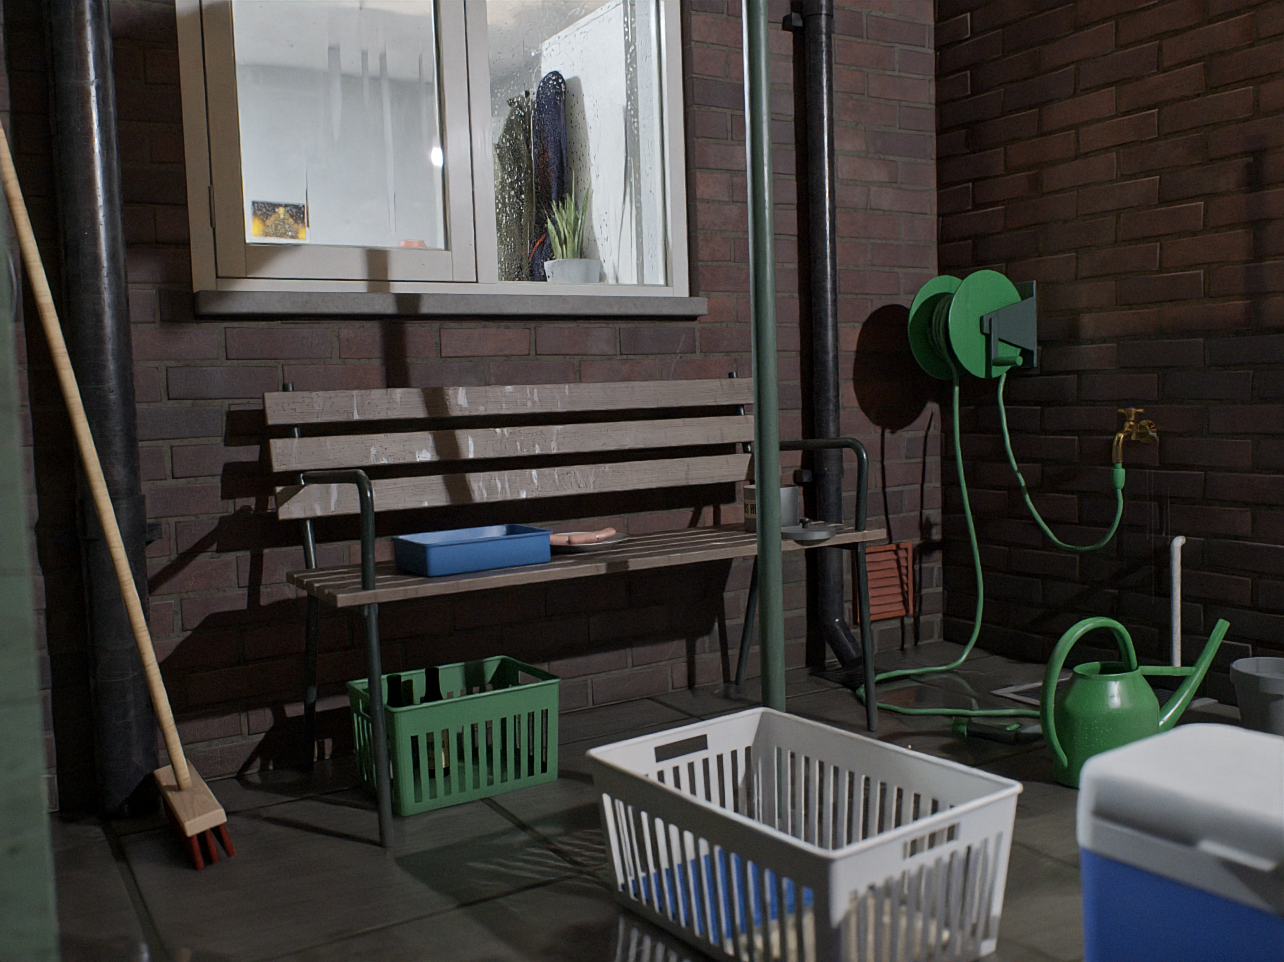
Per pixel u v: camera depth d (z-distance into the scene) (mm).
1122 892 1184
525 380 2624
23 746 1030
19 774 1029
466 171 2567
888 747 1687
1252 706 2292
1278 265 2434
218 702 2311
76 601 2170
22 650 1026
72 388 1874
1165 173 2643
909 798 1655
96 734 2114
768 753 1894
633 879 1717
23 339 2107
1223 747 1257
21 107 2087
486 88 2580
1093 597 2884
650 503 2808
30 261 1835
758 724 1900
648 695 2831
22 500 1021
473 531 2253
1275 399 2460
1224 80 2507
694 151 2827
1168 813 1136
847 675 2962
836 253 2972
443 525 2539
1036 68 2926
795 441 2652
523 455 2481
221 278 2348
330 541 2414
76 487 2093
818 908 1335
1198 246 2585
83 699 2184
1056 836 1891
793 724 1849
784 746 1864
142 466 2219
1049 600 3000
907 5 3156
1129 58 2699
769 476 1950
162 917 1705
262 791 2245
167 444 2242
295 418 2255
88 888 1820
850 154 3080
